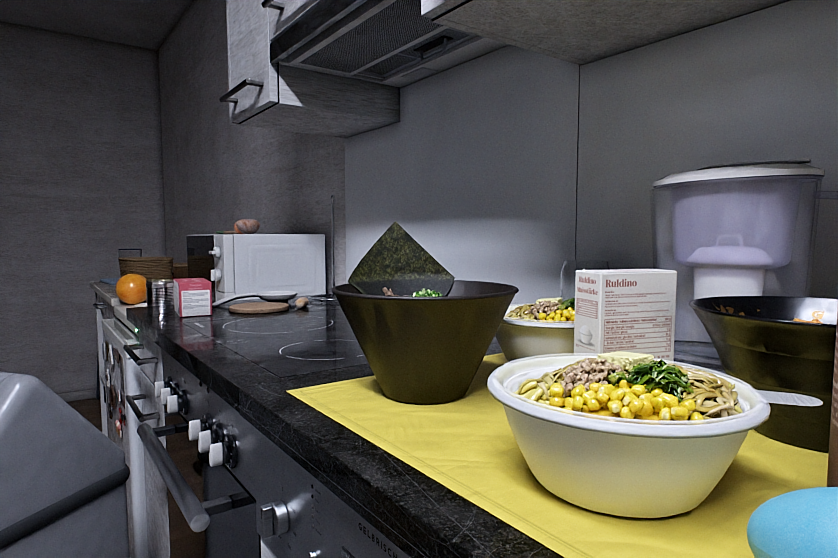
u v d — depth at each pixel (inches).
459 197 46.97
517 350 26.42
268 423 21.21
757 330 16.38
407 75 49.34
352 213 62.50
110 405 63.21
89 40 136.41
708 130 29.68
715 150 29.43
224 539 42.13
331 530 18.45
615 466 12.05
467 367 21.38
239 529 28.18
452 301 19.32
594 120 35.55
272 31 44.92
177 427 39.55
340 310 49.53
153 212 147.53
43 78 131.43
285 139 78.05
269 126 56.42
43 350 134.98
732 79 28.56
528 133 40.23
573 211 37.26
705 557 11.36
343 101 50.07
